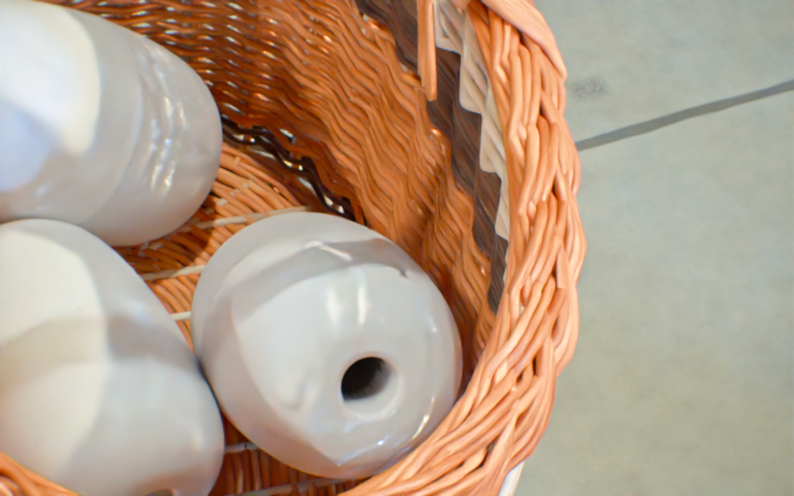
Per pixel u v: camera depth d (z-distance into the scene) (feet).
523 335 2.430
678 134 3.821
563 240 2.556
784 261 3.687
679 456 3.456
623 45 3.924
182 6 3.448
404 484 2.303
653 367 3.545
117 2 3.432
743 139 3.827
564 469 3.424
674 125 3.831
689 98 3.868
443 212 3.146
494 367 2.400
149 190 3.282
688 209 3.731
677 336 3.583
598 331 3.575
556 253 2.505
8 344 3.008
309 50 3.392
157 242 3.532
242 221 3.567
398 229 3.351
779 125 3.851
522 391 2.409
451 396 3.004
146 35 3.516
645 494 3.412
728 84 3.894
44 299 3.037
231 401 3.025
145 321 3.067
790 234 3.719
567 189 2.586
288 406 2.925
